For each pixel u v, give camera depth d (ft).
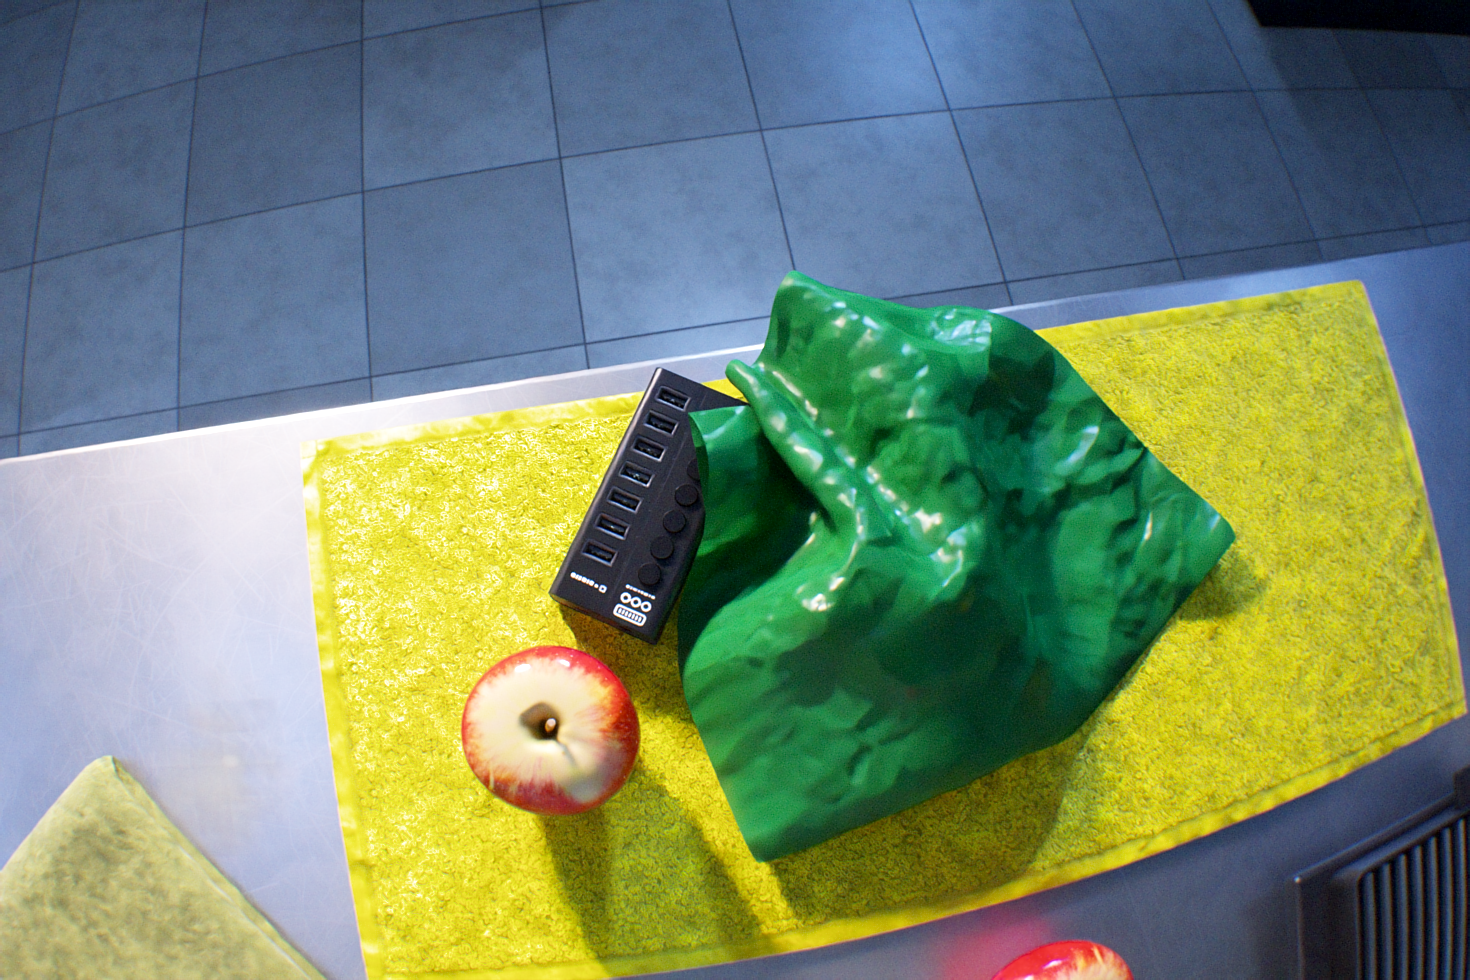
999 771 1.571
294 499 1.775
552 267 5.227
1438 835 1.345
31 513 1.769
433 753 1.606
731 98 5.561
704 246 5.248
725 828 1.557
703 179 5.384
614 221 5.309
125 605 1.707
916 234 5.252
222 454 1.806
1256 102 5.558
